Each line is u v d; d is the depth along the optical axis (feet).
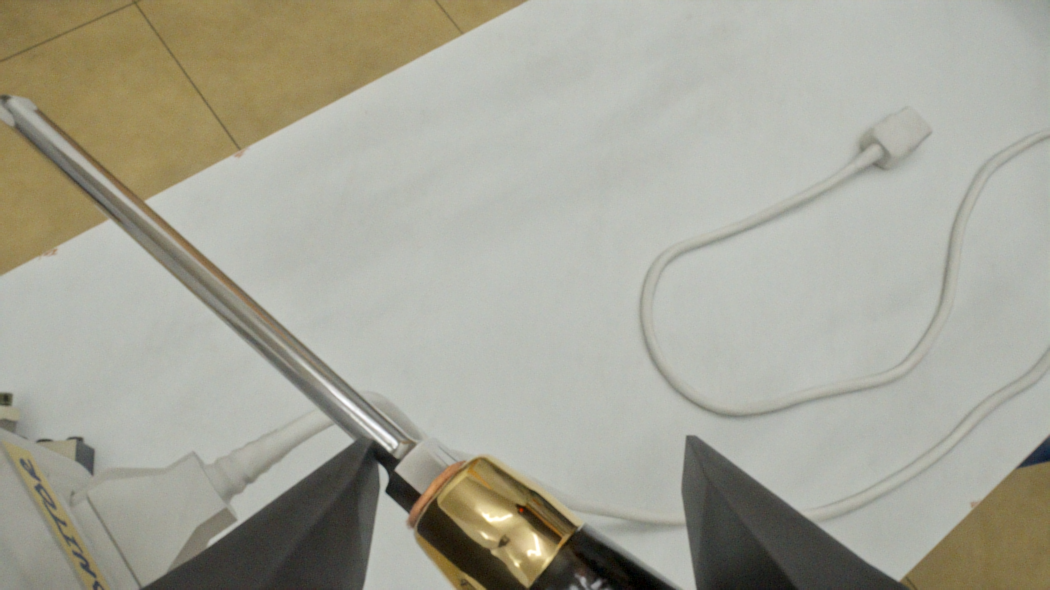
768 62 1.756
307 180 1.509
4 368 1.321
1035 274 1.665
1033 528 4.283
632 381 1.464
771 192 1.643
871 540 1.425
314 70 4.621
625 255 1.549
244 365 1.377
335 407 0.403
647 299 1.501
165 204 1.455
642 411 1.447
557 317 1.486
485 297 1.480
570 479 1.388
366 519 0.382
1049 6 1.932
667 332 1.506
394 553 1.308
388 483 0.391
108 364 1.346
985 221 1.693
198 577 0.278
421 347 1.431
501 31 1.686
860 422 1.499
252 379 1.371
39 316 1.357
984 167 1.721
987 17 1.891
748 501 0.333
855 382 1.503
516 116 1.620
